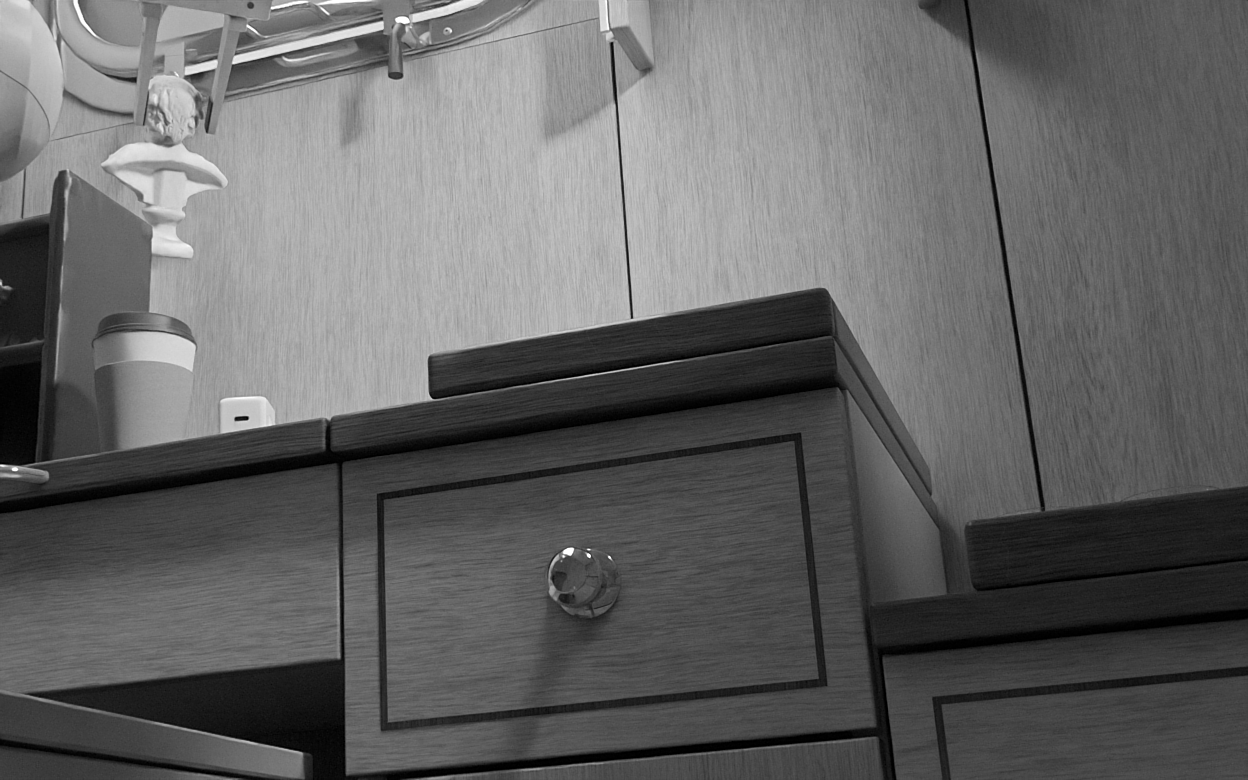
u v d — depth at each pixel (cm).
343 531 86.5
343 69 150.9
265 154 151.0
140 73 135.9
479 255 140.8
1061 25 130.1
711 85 138.4
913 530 102.5
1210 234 121.6
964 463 122.4
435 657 82.7
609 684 79.5
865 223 130.5
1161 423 118.8
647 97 140.1
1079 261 124.1
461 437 85.8
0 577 92.4
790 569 78.3
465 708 81.4
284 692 104.8
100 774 59.1
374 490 86.6
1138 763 71.0
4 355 106.5
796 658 77.0
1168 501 72.7
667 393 81.7
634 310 134.6
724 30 139.6
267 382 143.8
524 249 139.5
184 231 151.4
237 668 86.1
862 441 84.5
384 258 143.7
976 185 128.5
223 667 86.3
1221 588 70.9
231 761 72.9
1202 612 71.1
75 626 89.9
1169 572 71.8
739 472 80.5
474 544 83.8
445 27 147.9
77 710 57.3
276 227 148.3
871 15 135.6
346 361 141.9
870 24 135.4
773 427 80.6
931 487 119.7
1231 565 71.1
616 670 79.5
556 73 143.6
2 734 51.6
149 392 98.6
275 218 148.6
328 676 98.4
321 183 148.1
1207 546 71.6
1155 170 124.3
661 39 141.3
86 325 107.1
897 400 125.5
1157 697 71.5
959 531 121.1
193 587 88.3
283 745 131.7
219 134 153.4
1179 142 124.3
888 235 129.6
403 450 87.6
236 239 149.3
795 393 80.8
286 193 149.0
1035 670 73.4
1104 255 123.6
